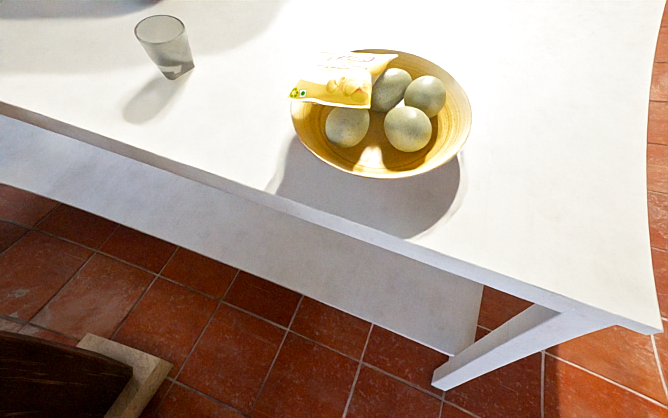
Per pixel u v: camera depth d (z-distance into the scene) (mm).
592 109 588
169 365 1117
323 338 1177
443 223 481
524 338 586
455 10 737
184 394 1099
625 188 510
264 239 1105
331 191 508
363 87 471
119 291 1264
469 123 512
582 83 620
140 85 621
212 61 656
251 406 1080
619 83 616
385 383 1110
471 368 815
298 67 650
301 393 1096
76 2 731
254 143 556
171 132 566
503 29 702
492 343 691
